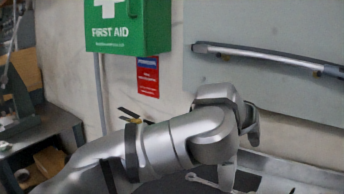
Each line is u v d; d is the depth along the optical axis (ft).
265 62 1.545
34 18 3.994
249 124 0.978
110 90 2.920
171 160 0.671
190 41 1.873
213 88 0.799
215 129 0.657
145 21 1.735
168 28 2.026
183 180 1.811
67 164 0.732
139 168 0.666
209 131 0.657
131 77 2.598
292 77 1.445
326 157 1.492
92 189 0.669
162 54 2.230
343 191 1.333
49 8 3.424
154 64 2.317
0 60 3.313
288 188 1.579
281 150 1.767
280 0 1.309
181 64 2.135
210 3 1.647
